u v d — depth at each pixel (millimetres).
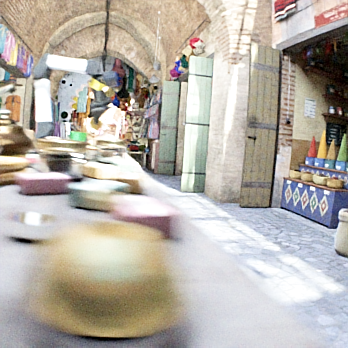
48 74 1273
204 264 230
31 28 6596
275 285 1789
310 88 4126
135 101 13658
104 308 107
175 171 7496
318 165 3870
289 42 3731
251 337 135
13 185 493
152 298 116
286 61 3998
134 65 11079
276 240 2739
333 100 4246
